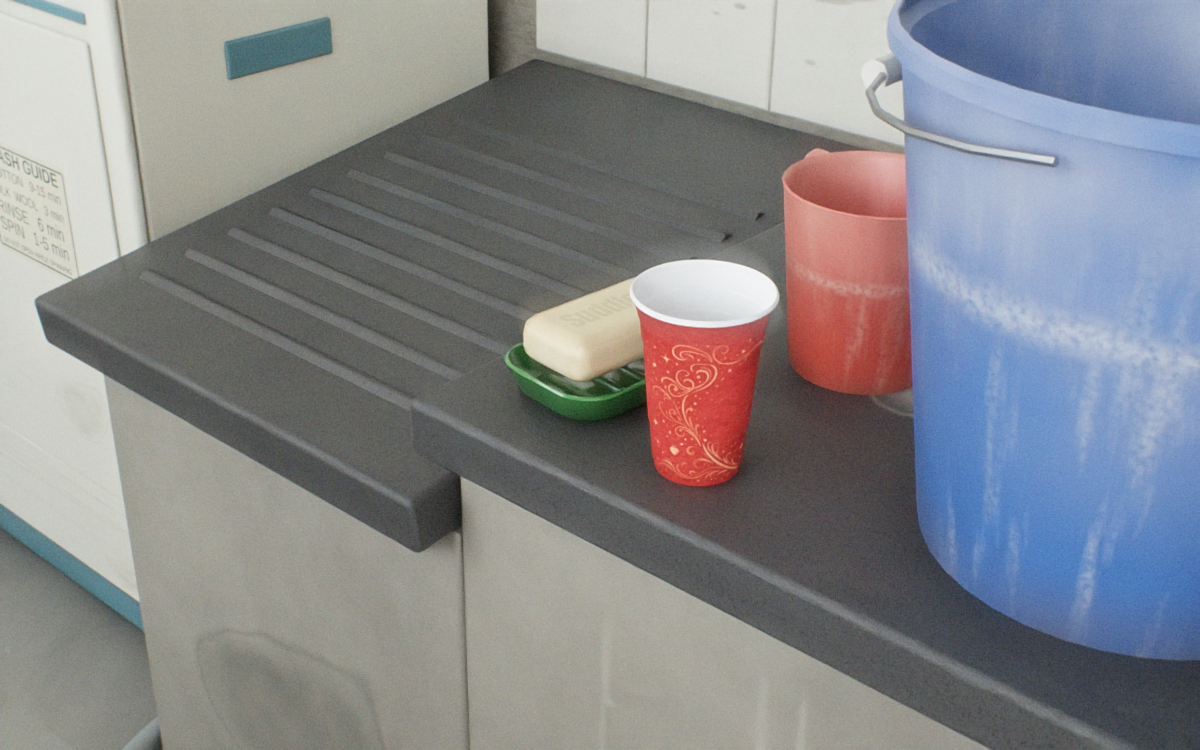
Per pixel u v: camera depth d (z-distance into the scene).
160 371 1.141
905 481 0.857
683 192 1.307
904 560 0.789
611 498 0.842
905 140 0.725
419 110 1.557
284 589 1.211
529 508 0.893
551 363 0.908
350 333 1.159
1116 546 0.687
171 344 1.165
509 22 1.613
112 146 1.328
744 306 0.848
